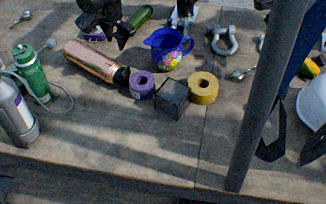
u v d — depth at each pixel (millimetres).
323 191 965
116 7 951
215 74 1200
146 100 1146
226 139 1063
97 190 1629
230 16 1356
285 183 982
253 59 1234
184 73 1204
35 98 1101
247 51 1255
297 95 1147
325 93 964
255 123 697
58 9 1397
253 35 1299
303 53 644
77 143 1064
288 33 507
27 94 1167
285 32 507
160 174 1005
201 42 1282
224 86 1172
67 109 1132
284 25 497
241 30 1313
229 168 915
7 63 1245
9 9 1408
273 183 983
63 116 1117
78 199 1605
